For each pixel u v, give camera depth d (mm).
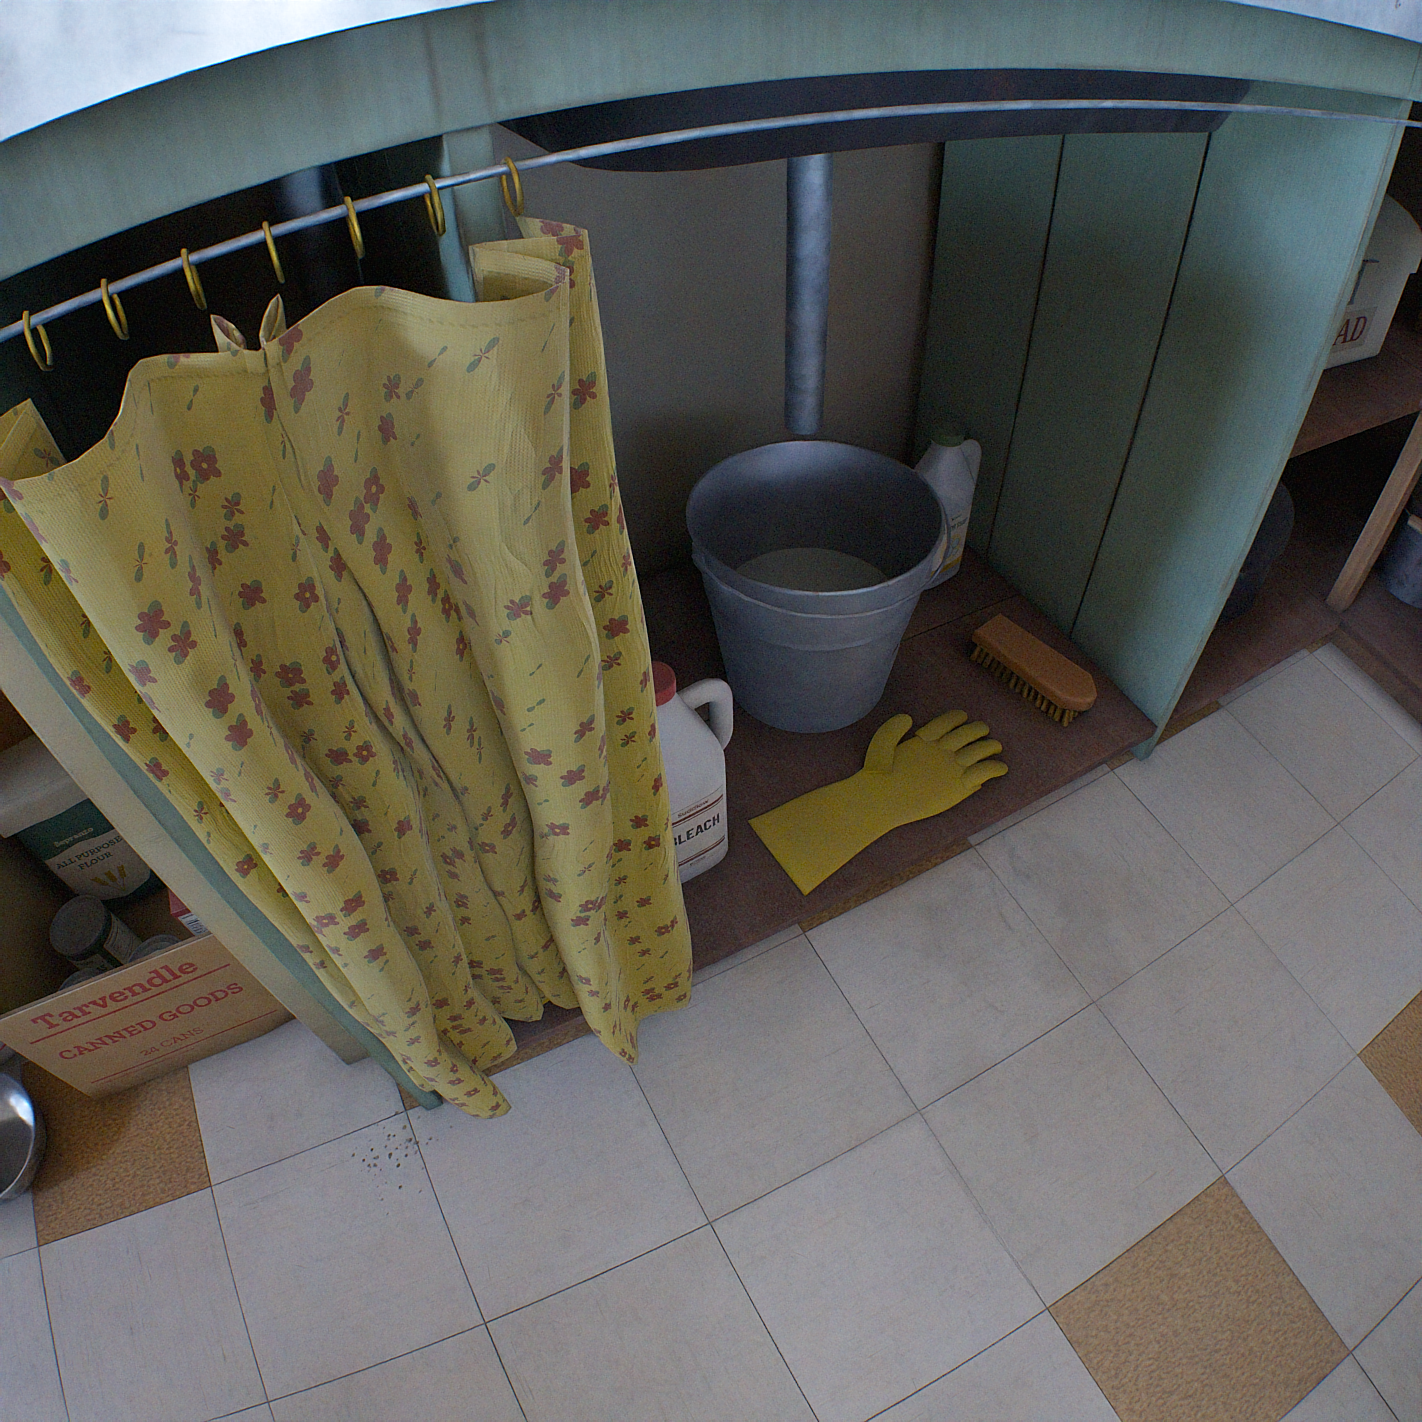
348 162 591
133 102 225
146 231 674
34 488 219
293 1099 846
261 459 284
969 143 915
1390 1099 774
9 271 239
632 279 950
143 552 252
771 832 961
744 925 894
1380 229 753
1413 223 780
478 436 298
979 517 1217
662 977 726
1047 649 1062
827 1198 776
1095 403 929
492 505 321
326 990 621
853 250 1045
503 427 296
